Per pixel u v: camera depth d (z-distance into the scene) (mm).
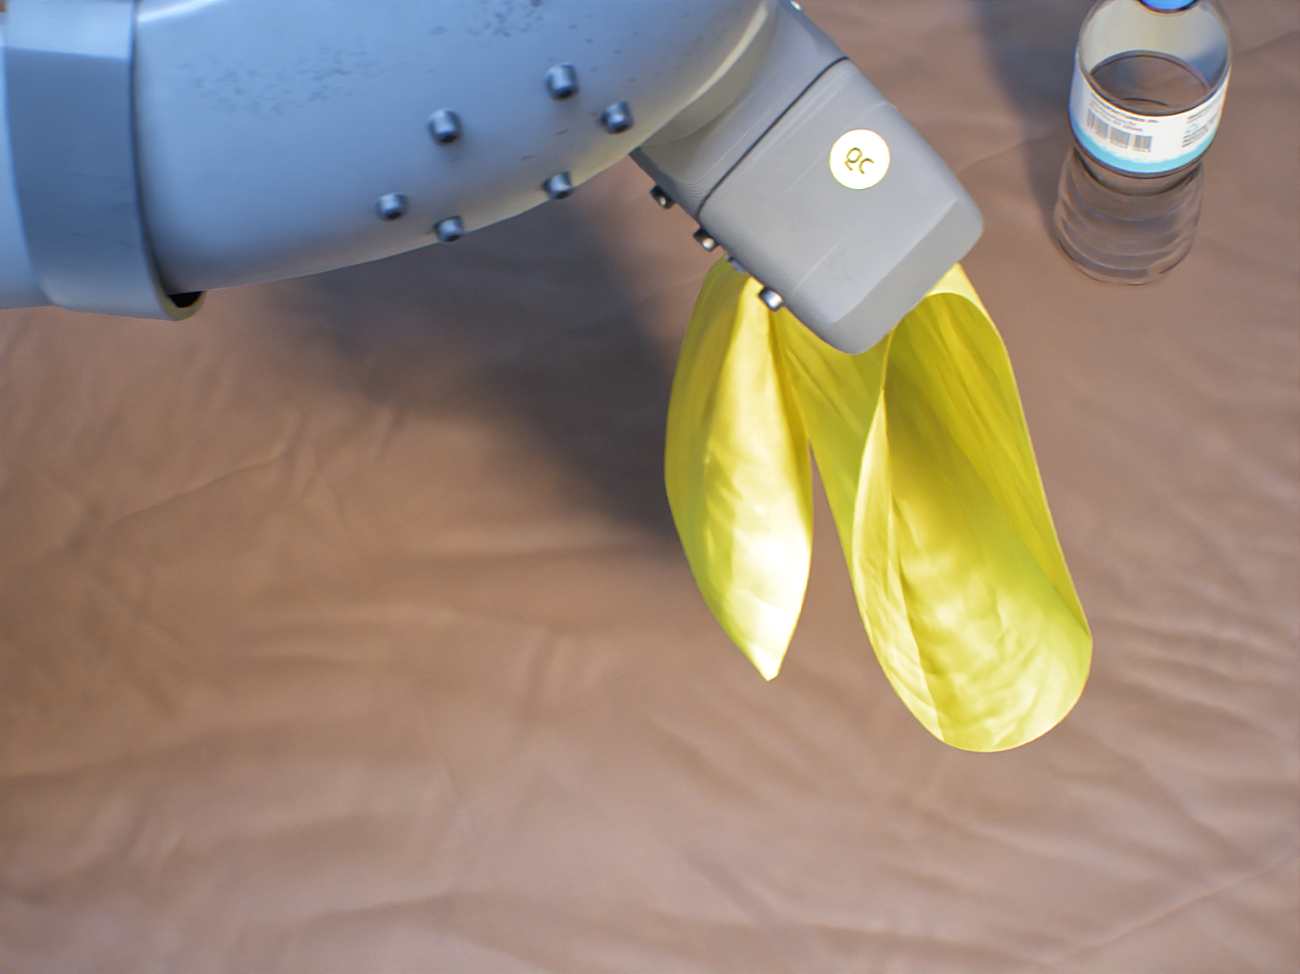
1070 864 1083
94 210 381
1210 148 1211
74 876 1117
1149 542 1136
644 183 1228
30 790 1134
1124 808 1091
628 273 1210
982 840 1090
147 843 1120
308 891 1106
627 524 1160
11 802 1133
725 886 1092
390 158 392
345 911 1101
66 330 1223
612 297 1206
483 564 1159
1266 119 1214
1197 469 1148
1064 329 1180
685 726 1121
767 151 567
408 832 1113
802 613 1137
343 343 1208
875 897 1085
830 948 1078
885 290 582
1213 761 1095
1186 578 1128
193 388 1205
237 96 375
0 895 1117
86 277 395
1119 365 1171
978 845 1090
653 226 1219
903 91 1236
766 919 1085
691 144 570
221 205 390
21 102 369
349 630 1151
